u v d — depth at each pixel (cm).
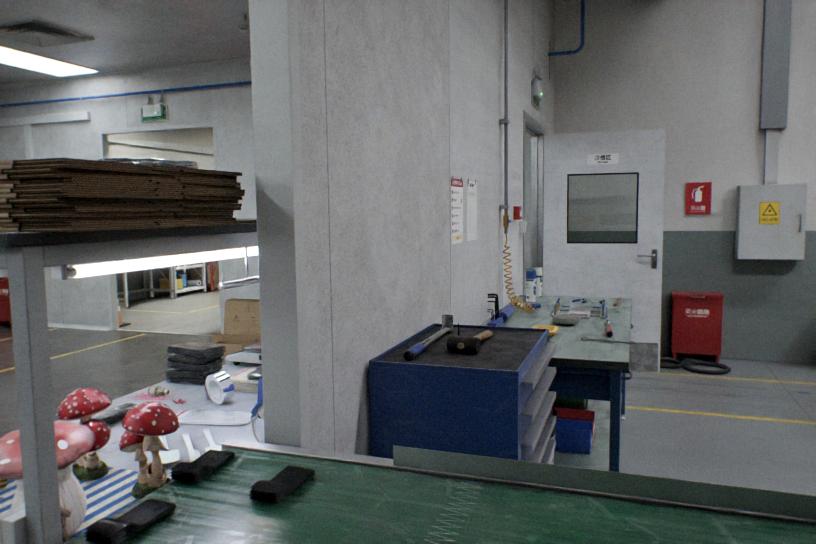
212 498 128.2
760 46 566.9
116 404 229.8
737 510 119.0
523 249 471.3
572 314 342.4
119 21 554.8
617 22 604.5
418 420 193.0
